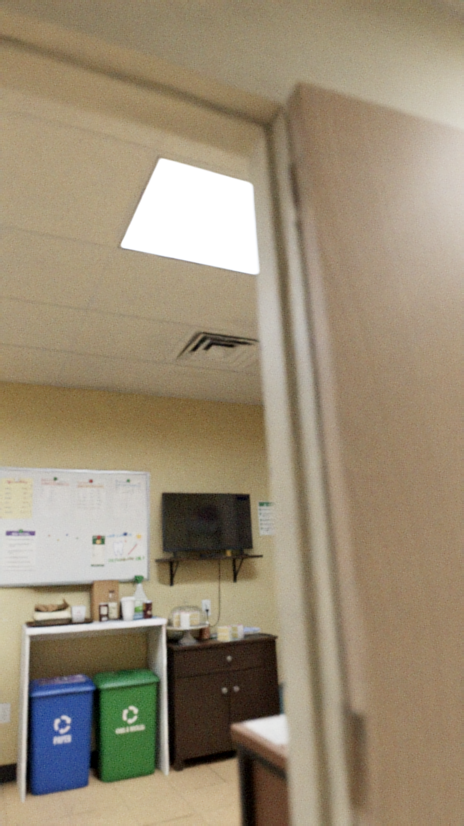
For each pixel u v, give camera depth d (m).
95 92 0.852
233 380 3.992
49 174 1.826
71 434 3.873
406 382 0.750
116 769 3.093
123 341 3.218
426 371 0.768
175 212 2.069
